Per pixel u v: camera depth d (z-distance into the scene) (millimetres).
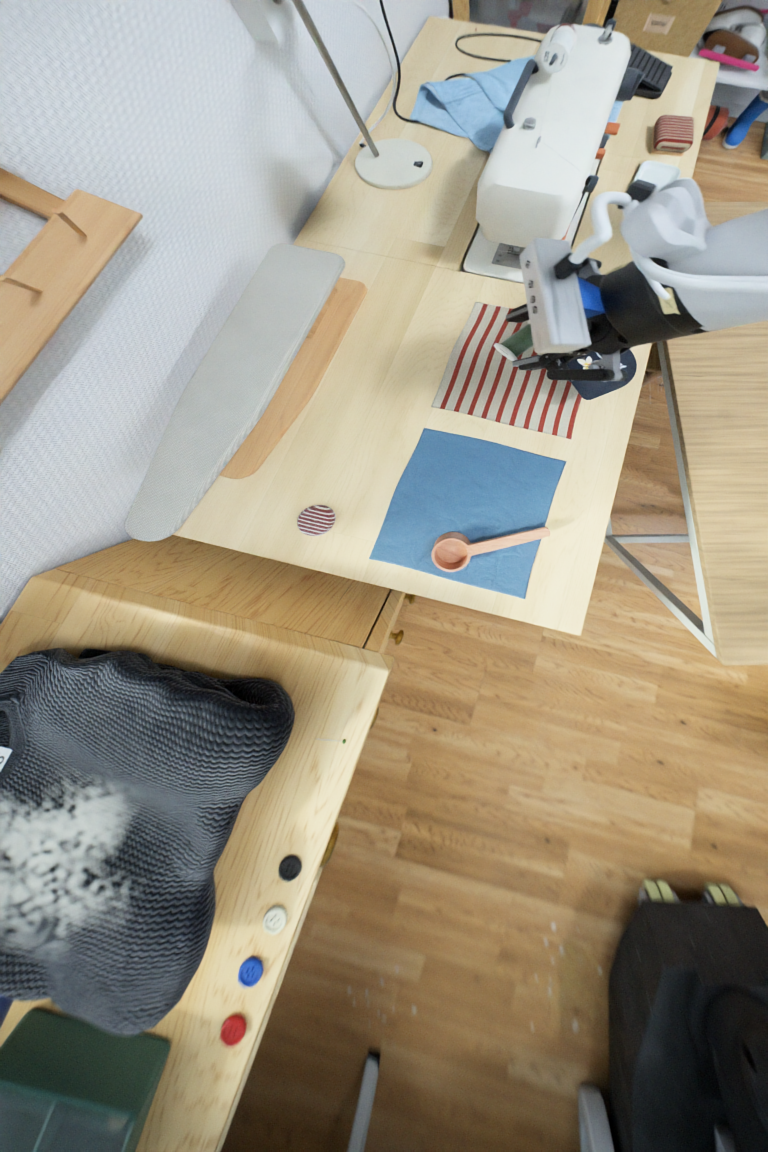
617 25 1117
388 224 581
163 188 366
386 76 676
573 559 444
